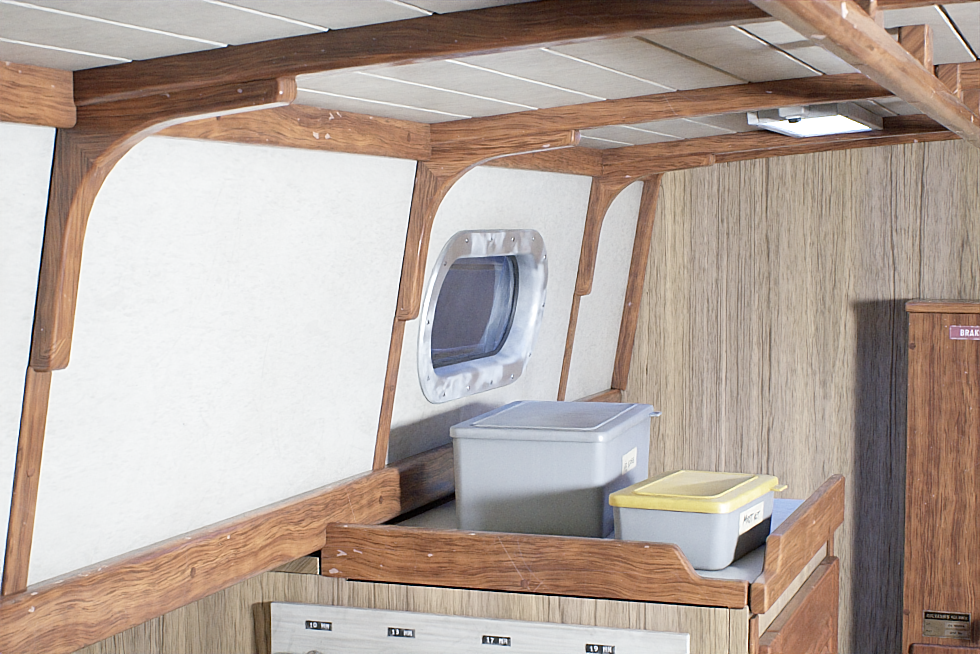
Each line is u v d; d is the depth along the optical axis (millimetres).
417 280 1911
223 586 1574
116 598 1398
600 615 1690
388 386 1929
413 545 1750
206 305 1502
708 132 2419
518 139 1858
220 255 1510
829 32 895
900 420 2742
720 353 2830
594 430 1864
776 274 2791
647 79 1655
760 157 2783
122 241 1353
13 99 1160
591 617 1693
